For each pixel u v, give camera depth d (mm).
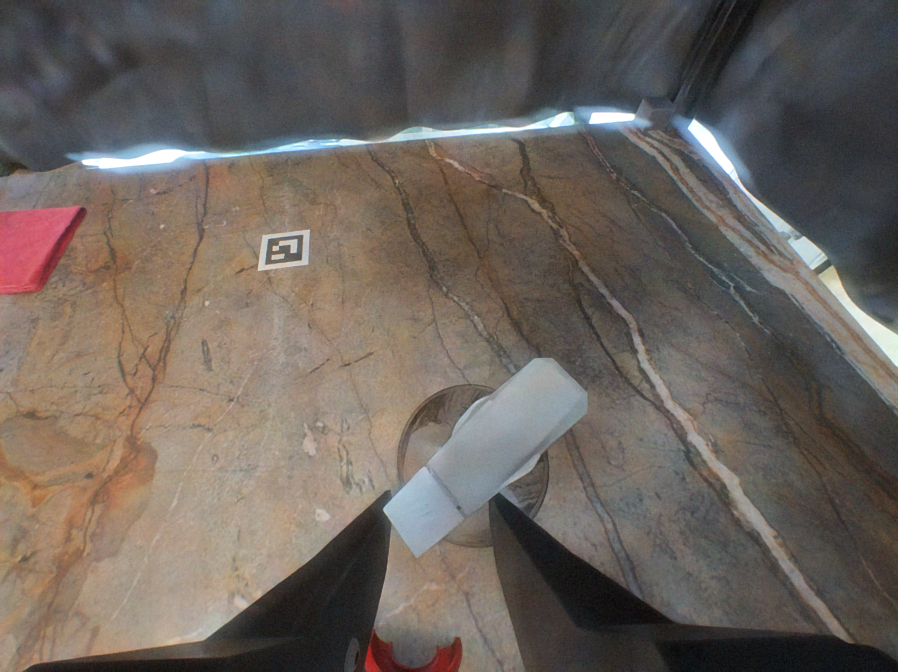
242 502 302
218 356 374
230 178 527
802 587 269
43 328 394
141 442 329
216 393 353
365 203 496
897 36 338
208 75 467
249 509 300
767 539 285
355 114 536
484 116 581
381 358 372
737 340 379
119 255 449
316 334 387
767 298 407
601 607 62
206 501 303
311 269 435
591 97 588
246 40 450
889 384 352
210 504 302
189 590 271
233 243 458
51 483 311
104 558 282
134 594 270
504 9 464
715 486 306
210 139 535
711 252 443
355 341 382
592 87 575
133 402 349
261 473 314
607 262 437
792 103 439
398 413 341
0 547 287
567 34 500
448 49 488
